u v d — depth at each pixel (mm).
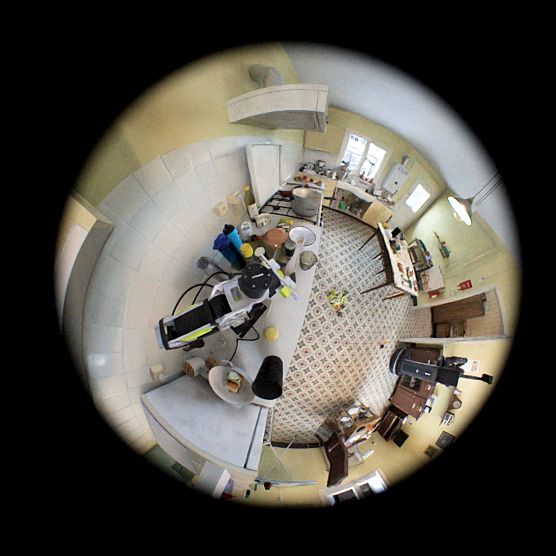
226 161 250
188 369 199
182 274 304
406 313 1223
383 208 1407
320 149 963
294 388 840
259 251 441
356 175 1345
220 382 240
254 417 156
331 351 1074
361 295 1388
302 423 477
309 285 513
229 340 387
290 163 958
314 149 1091
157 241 149
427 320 1051
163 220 146
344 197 2066
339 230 1904
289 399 747
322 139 738
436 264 709
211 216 376
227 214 485
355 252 1705
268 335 366
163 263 196
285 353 384
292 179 1070
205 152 127
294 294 326
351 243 1787
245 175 438
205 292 468
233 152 238
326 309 1305
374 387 681
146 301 123
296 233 602
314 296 1370
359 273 1537
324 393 780
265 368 254
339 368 956
